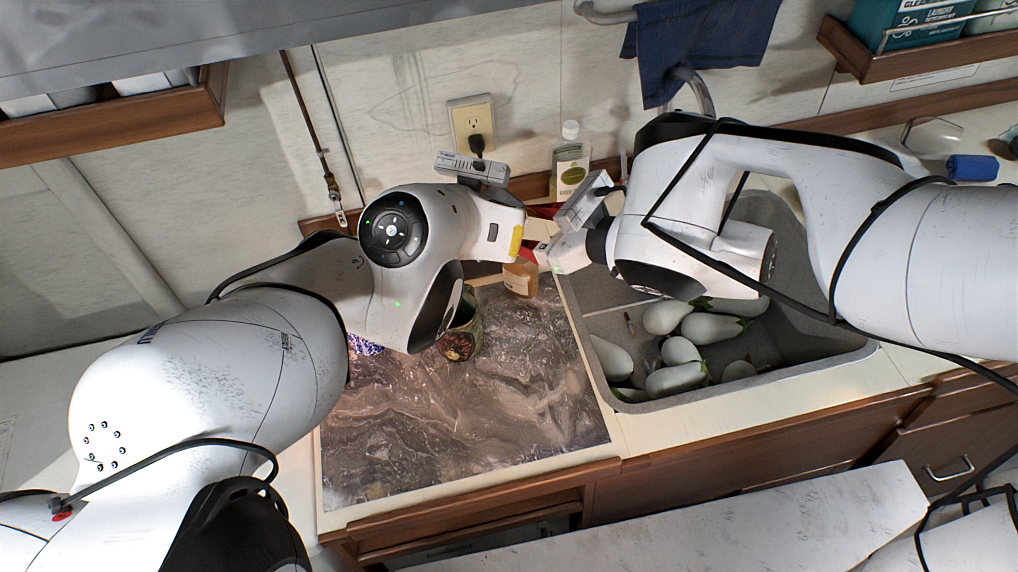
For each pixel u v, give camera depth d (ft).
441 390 3.663
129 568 0.896
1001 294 1.136
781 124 4.621
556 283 4.115
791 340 4.575
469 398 3.619
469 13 0.176
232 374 1.141
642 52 3.555
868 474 3.215
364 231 1.920
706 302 4.959
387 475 3.362
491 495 3.195
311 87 3.586
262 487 1.080
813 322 4.264
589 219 2.465
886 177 1.410
